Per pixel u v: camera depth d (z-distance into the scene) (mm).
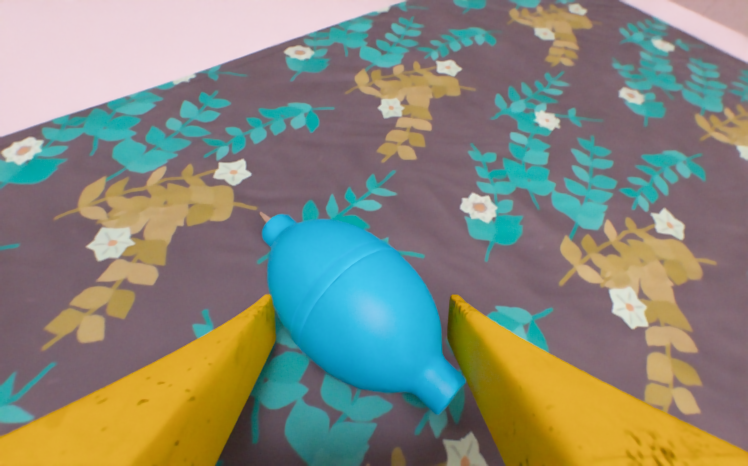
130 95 234
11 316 154
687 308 183
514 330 169
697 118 272
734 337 176
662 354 169
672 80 299
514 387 79
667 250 202
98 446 56
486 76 280
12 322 152
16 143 205
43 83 235
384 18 314
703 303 185
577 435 60
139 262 172
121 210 187
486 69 285
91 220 182
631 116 267
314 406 143
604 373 161
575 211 212
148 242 178
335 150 223
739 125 272
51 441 57
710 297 188
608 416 65
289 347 156
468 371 113
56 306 158
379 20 311
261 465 132
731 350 172
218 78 251
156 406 66
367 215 198
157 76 248
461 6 338
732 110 282
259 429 139
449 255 188
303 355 155
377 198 205
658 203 221
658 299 184
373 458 137
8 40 256
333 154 221
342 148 224
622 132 256
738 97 293
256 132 226
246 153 215
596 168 233
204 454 76
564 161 235
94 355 148
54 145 206
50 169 197
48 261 168
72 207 185
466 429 145
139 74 248
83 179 195
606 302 181
